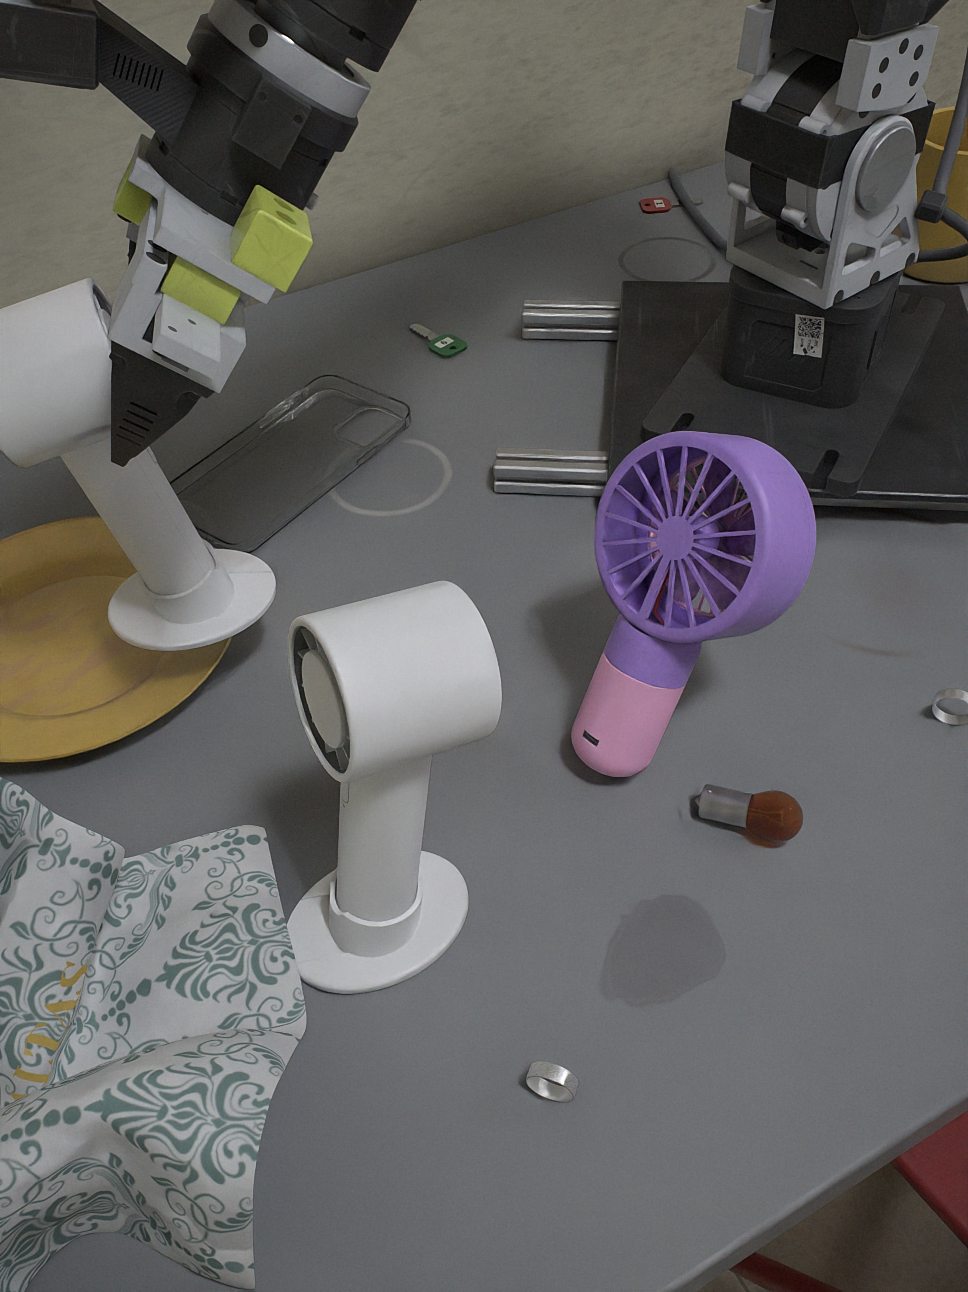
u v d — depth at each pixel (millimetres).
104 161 745
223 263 370
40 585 638
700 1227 400
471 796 532
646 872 500
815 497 636
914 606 605
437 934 477
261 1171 420
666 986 463
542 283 856
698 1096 432
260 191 381
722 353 688
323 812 530
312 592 634
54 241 761
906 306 754
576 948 476
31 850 443
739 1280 1042
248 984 456
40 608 627
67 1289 396
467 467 705
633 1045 446
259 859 505
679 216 919
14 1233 376
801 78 568
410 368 785
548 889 496
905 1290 1031
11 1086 436
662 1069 439
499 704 383
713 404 676
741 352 670
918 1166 672
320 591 634
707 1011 455
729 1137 421
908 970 463
